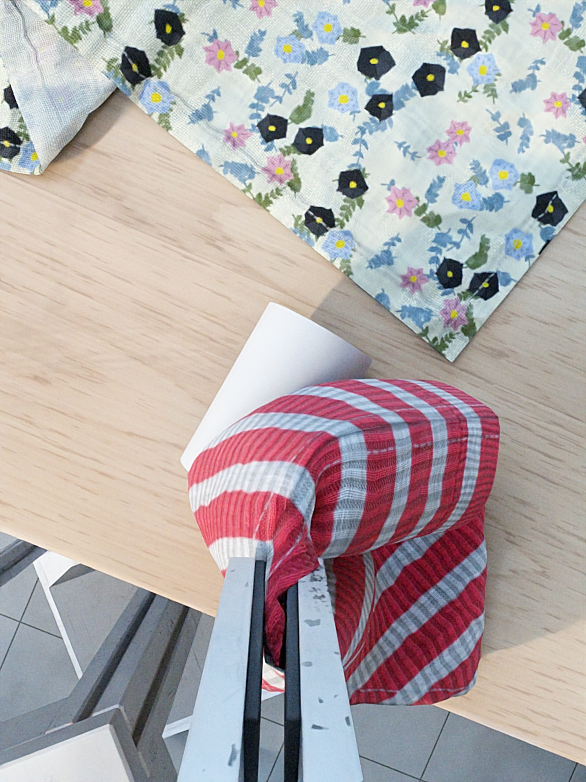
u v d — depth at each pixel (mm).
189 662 965
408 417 138
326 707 81
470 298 208
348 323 209
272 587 103
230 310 207
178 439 208
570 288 211
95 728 269
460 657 190
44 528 207
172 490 208
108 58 192
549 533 213
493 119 207
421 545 198
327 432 121
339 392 147
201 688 83
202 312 207
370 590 162
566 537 214
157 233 205
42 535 207
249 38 203
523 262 208
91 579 956
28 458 206
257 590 103
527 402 212
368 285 206
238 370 179
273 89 204
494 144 207
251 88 204
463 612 193
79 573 974
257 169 205
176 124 203
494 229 208
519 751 1249
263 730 1227
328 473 117
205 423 180
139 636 362
